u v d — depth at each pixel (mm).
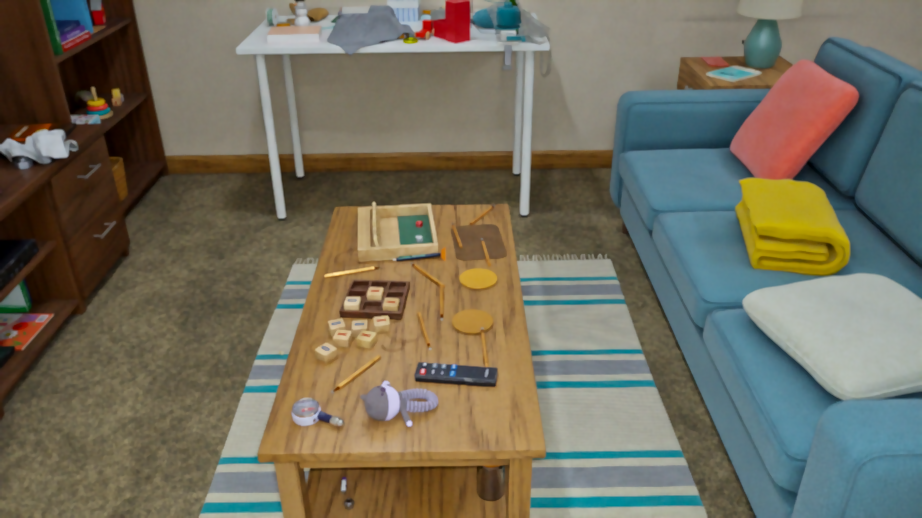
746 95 2829
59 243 2524
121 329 2576
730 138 2865
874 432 1232
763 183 2155
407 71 3554
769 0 3033
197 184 3656
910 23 3470
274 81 3570
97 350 2471
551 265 2919
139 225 3272
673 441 2064
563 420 2143
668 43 3503
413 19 3256
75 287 2612
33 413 2201
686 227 2255
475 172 3750
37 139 2417
